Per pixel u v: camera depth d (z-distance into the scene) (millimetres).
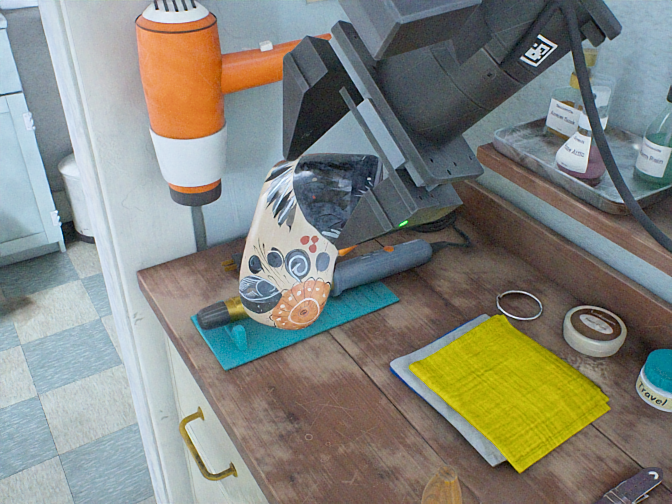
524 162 658
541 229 831
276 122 872
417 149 338
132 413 1742
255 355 718
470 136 915
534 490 592
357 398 676
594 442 637
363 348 736
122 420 1722
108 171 760
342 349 734
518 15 307
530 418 643
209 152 723
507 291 818
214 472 901
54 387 1812
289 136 425
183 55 651
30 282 2183
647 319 732
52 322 2026
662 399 662
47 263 2269
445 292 819
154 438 1050
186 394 905
